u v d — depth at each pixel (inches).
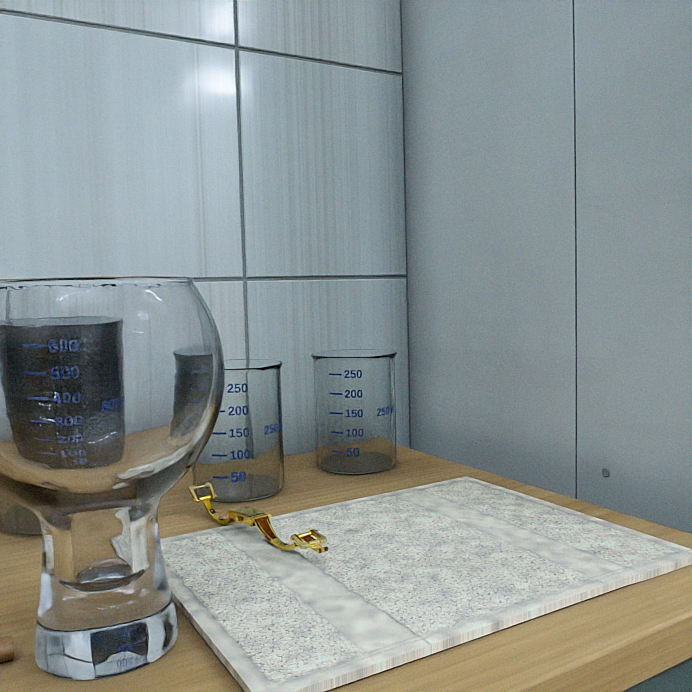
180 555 14.81
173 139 22.47
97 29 21.09
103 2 21.14
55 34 20.50
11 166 20.09
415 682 10.06
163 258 22.51
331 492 19.92
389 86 26.58
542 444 21.79
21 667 10.70
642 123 18.00
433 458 23.64
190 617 12.05
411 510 17.55
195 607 12.29
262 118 24.00
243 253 23.97
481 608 11.95
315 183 25.18
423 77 25.84
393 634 11.13
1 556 15.46
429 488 19.47
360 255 26.30
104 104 21.32
